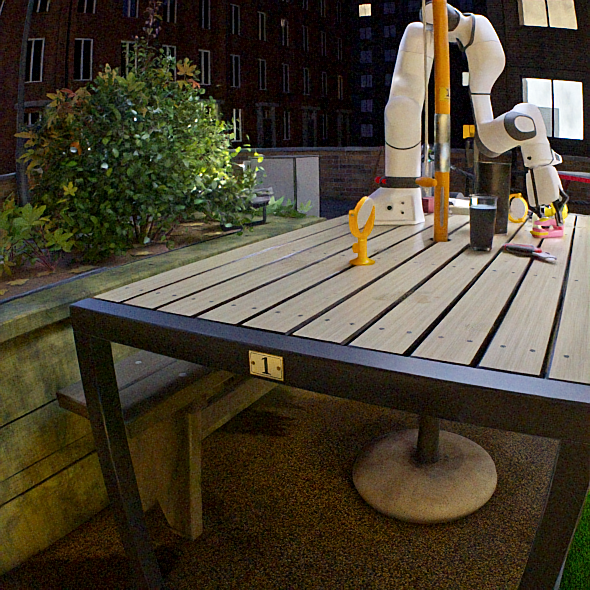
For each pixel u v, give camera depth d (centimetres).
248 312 82.5
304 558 127.6
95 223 160.6
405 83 154.1
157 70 178.0
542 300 85.4
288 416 201.3
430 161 277.5
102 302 88.8
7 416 112.1
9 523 111.0
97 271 152.0
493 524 136.1
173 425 133.5
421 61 149.0
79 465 134.5
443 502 137.5
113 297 91.8
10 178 610.3
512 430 55.4
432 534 134.6
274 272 106.5
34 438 120.3
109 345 91.6
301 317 79.6
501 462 165.6
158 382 127.3
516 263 111.2
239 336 72.4
